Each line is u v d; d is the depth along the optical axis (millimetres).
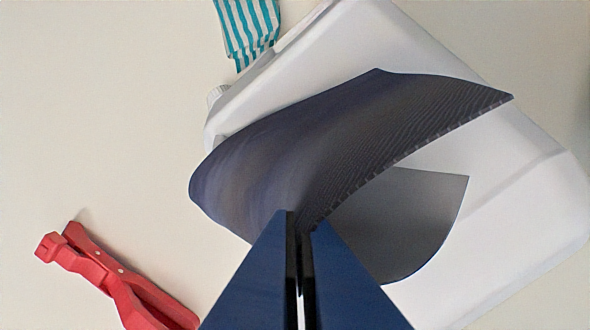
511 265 202
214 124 320
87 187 470
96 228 474
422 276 215
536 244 199
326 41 294
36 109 471
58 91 464
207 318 60
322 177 105
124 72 449
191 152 446
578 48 377
